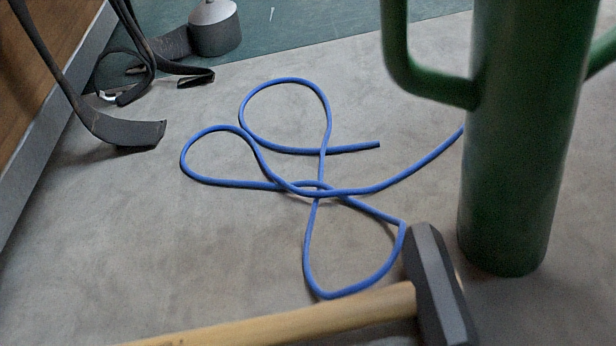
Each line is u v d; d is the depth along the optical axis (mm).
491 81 338
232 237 501
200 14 802
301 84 713
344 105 656
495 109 345
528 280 415
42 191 605
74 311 457
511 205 377
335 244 475
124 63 852
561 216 462
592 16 304
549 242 441
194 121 678
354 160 566
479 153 375
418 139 579
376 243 469
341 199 514
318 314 385
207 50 817
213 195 555
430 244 401
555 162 358
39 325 451
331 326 380
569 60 312
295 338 382
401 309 380
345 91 682
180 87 757
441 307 357
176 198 560
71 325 446
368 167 554
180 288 460
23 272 505
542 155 349
